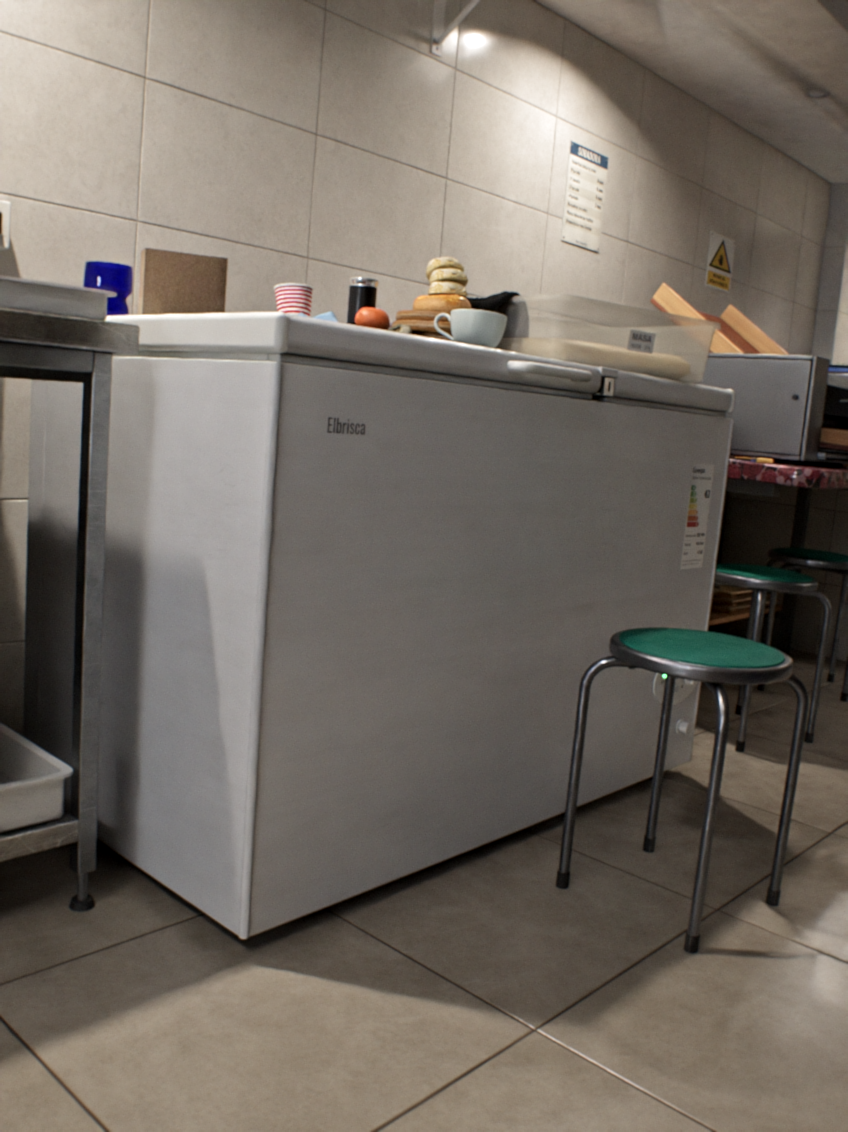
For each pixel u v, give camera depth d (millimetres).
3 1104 1068
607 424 1862
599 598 1939
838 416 3159
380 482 1454
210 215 2112
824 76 3095
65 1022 1226
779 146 3892
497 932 1549
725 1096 1189
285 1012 1293
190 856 1480
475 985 1395
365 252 2447
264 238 2223
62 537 1701
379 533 1469
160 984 1329
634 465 1955
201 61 2033
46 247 1863
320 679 1429
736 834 2014
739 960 1516
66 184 1871
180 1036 1222
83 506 1414
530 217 2884
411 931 1531
